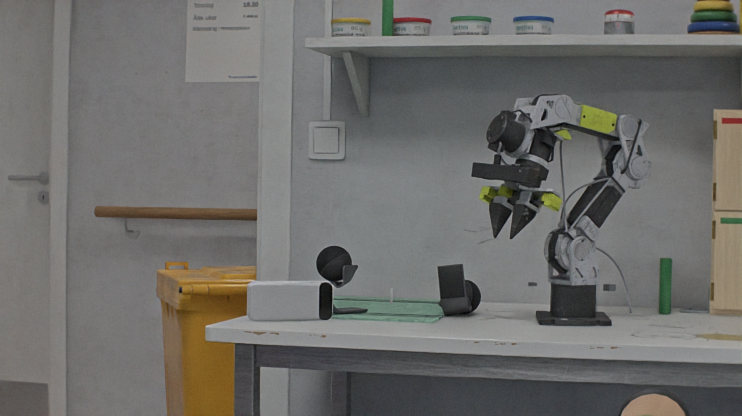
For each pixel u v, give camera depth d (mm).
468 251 2800
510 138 2279
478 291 2477
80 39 4803
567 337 2108
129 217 4684
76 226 4816
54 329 4831
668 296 2518
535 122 2283
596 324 2299
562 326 2281
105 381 4795
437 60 2811
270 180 2896
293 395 2903
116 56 4766
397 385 2843
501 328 2238
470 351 2077
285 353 2208
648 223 2703
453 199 2807
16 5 4965
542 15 2753
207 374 3217
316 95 2881
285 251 2890
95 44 4788
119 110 4765
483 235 2791
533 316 2461
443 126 2810
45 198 4933
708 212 2671
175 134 4710
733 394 2662
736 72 2652
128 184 4760
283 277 2892
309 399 2894
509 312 2537
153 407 4747
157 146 4728
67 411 4837
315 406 2891
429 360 2145
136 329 4759
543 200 2256
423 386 2829
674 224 2689
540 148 2305
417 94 2824
